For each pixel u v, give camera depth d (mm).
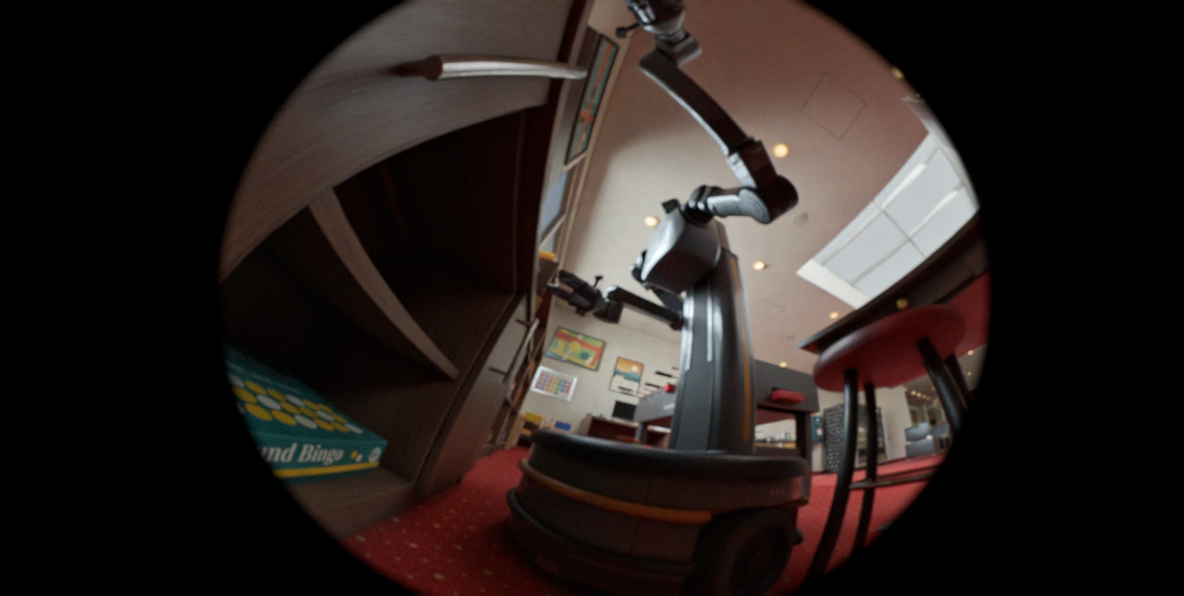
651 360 4436
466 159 264
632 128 1915
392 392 307
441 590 81
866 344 243
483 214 340
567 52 157
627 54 1336
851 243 2796
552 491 266
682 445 519
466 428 387
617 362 4244
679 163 2097
